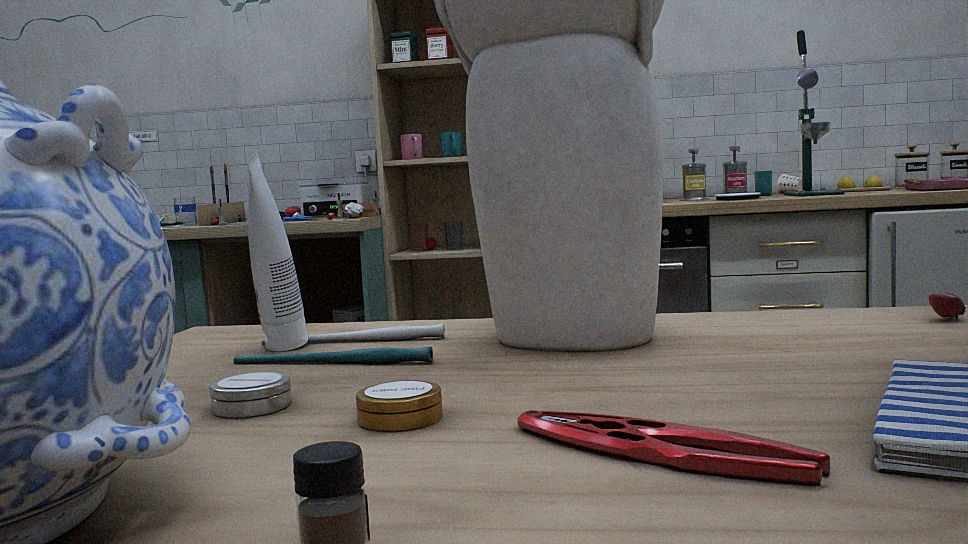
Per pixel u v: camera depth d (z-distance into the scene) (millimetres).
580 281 635
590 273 633
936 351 587
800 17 2895
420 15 3076
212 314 2799
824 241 2440
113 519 356
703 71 2966
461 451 422
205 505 367
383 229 2865
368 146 3179
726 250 2486
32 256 286
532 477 379
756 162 2968
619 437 413
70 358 298
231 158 3269
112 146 344
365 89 3162
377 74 2816
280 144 3231
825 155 2930
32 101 3378
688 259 2499
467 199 3132
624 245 631
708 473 370
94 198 319
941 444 350
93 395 311
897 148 2891
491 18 622
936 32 2835
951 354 575
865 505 328
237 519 349
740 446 390
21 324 281
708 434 402
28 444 293
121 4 3270
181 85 3273
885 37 2861
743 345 642
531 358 636
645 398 504
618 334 645
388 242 2879
